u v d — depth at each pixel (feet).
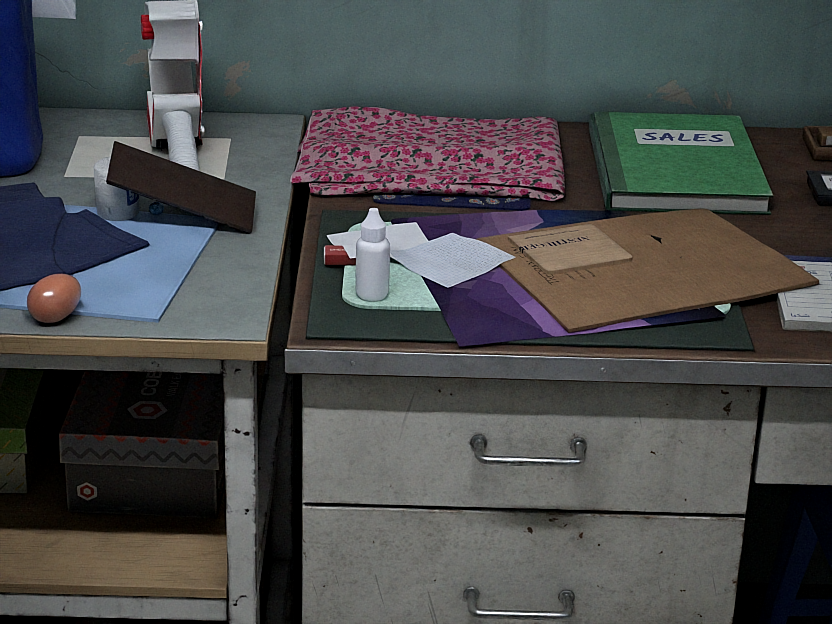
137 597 6.294
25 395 6.845
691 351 5.771
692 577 6.174
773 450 5.958
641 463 5.983
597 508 6.059
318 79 7.492
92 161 7.027
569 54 7.437
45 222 6.360
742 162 6.984
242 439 6.009
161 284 6.067
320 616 6.254
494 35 7.405
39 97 7.535
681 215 6.633
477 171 6.948
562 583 6.188
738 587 8.549
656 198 6.730
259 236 6.457
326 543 6.127
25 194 6.667
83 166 6.981
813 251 6.467
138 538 6.526
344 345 5.746
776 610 7.989
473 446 5.951
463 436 5.945
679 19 7.370
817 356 5.764
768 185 6.788
